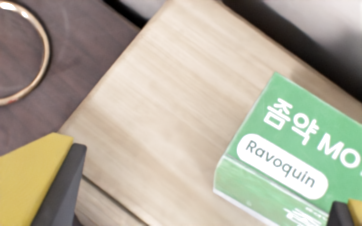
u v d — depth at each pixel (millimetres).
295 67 439
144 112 432
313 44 469
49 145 116
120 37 599
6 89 588
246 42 442
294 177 355
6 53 595
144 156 426
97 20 602
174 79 436
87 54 596
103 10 604
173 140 429
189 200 422
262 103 362
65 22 601
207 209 421
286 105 362
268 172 355
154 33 442
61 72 592
